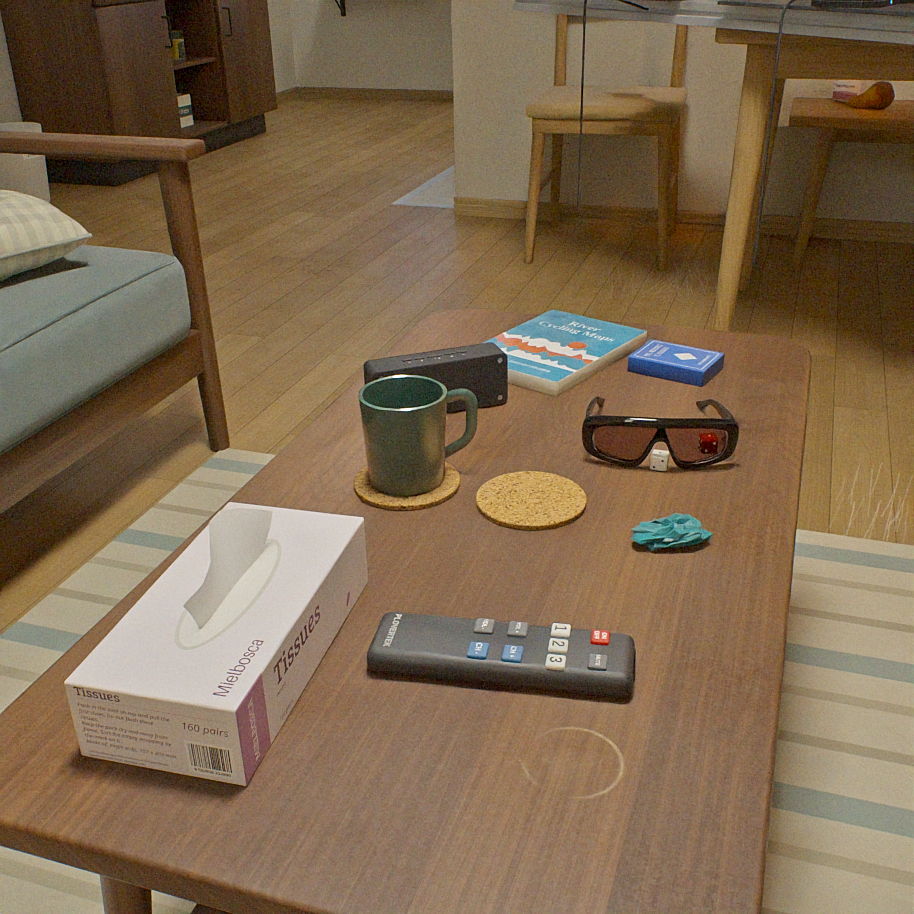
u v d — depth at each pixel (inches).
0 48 153.54
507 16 127.19
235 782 25.11
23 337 55.59
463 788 24.91
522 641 28.67
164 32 162.80
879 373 88.70
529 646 28.47
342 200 149.06
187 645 26.25
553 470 39.27
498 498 36.96
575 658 27.96
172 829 23.96
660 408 44.05
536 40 127.34
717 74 122.47
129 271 64.64
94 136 70.38
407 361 42.99
